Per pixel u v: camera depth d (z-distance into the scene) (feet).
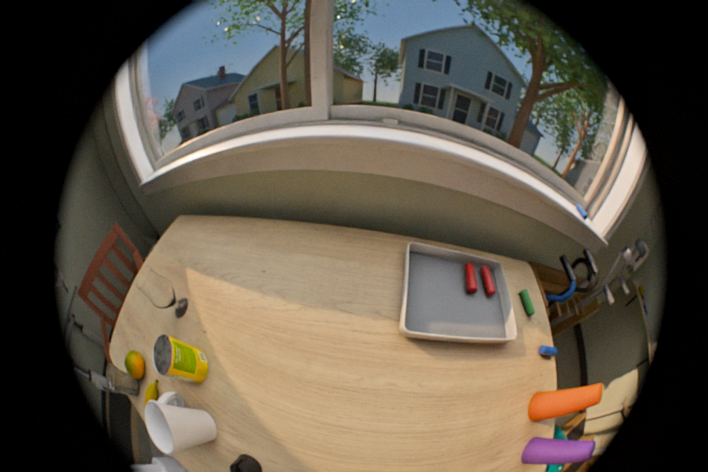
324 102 1.088
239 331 0.926
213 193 1.606
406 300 1.109
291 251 1.346
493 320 1.007
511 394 0.671
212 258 1.267
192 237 1.431
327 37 0.589
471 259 1.282
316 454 0.533
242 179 1.439
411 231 1.687
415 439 0.599
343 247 1.388
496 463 0.358
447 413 0.679
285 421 0.638
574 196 1.019
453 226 1.527
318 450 0.551
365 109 1.186
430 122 1.171
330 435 0.617
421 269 1.263
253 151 1.144
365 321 1.038
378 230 1.756
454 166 1.041
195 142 1.292
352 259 1.320
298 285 1.166
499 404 0.649
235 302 1.045
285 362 0.852
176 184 1.414
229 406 0.617
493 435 0.517
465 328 0.984
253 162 1.232
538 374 0.703
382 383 0.814
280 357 0.866
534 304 1.083
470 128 1.097
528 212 1.099
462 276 1.235
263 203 1.679
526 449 0.324
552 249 1.336
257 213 1.810
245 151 1.095
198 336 0.843
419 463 0.493
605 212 0.640
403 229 1.687
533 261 1.582
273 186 1.492
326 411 0.704
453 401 0.721
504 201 1.118
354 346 0.942
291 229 1.499
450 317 1.035
